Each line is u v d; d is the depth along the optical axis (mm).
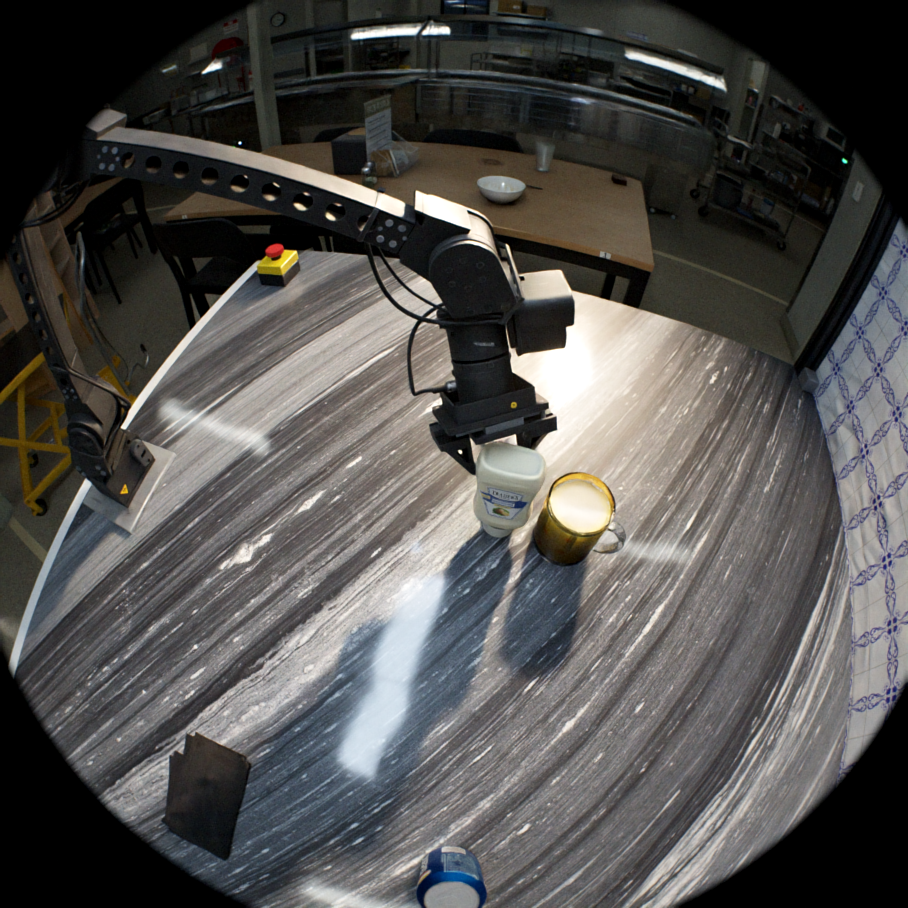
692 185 3645
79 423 418
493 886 313
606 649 487
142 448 555
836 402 664
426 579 535
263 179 259
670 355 784
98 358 1886
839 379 657
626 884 301
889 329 481
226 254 1247
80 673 399
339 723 428
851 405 608
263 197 272
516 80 2788
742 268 2612
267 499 586
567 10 4371
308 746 407
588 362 757
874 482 508
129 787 322
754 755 385
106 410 455
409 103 2690
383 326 791
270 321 801
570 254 1146
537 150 3704
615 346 786
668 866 308
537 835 354
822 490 621
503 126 2714
